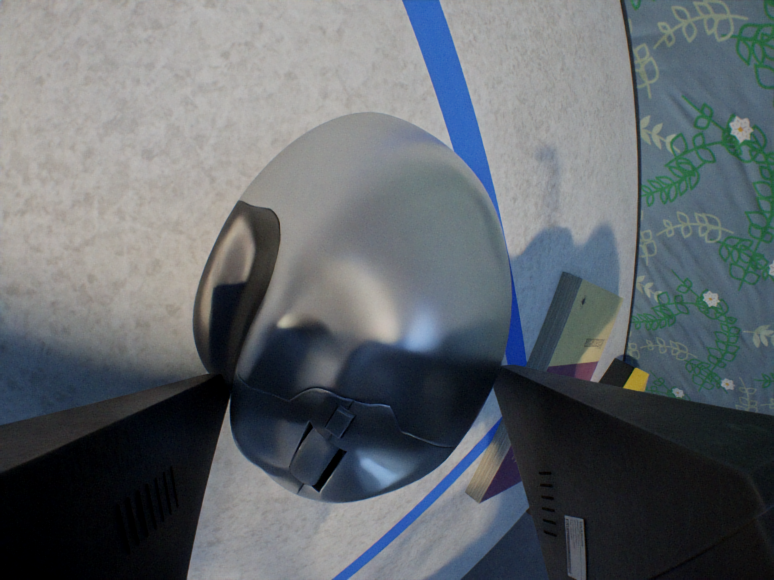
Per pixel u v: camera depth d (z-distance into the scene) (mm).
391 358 85
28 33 56
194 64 89
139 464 61
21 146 67
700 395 393
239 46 94
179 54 85
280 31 99
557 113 197
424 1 123
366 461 89
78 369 95
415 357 85
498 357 100
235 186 110
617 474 52
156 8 75
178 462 77
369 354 85
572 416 69
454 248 92
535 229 219
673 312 367
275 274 98
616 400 63
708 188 253
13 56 55
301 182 99
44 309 84
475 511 333
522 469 93
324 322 90
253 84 102
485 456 286
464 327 89
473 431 259
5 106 59
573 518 63
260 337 97
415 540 277
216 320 112
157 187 96
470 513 327
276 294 96
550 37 173
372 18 115
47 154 72
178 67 86
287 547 183
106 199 87
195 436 88
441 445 92
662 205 306
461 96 151
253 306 108
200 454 90
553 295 263
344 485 95
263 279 108
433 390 89
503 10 147
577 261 272
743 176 217
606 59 216
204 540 146
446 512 290
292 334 95
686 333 366
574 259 267
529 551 1827
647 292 386
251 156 110
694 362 376
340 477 93
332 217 91
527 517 1992
